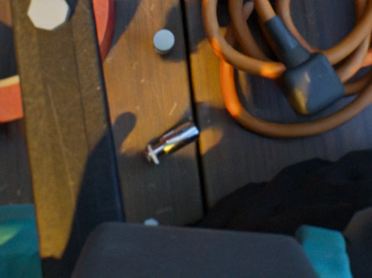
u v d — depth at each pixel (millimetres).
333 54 250
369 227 159
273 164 277
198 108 276
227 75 269
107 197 100
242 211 207
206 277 52
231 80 269
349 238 157
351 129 289
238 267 55
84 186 99
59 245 96
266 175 275
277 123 274
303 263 58
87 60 105
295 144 282
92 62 105
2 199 249
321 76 241
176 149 259
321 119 272
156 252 56
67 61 104
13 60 264
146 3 283
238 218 202
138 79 273
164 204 262
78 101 102
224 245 60
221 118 277
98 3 231
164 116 272
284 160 279
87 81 104
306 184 208
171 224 261
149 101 272
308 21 299
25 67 102
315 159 249
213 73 282
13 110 215
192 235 61
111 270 51
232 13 264
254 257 58
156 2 284
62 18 102
